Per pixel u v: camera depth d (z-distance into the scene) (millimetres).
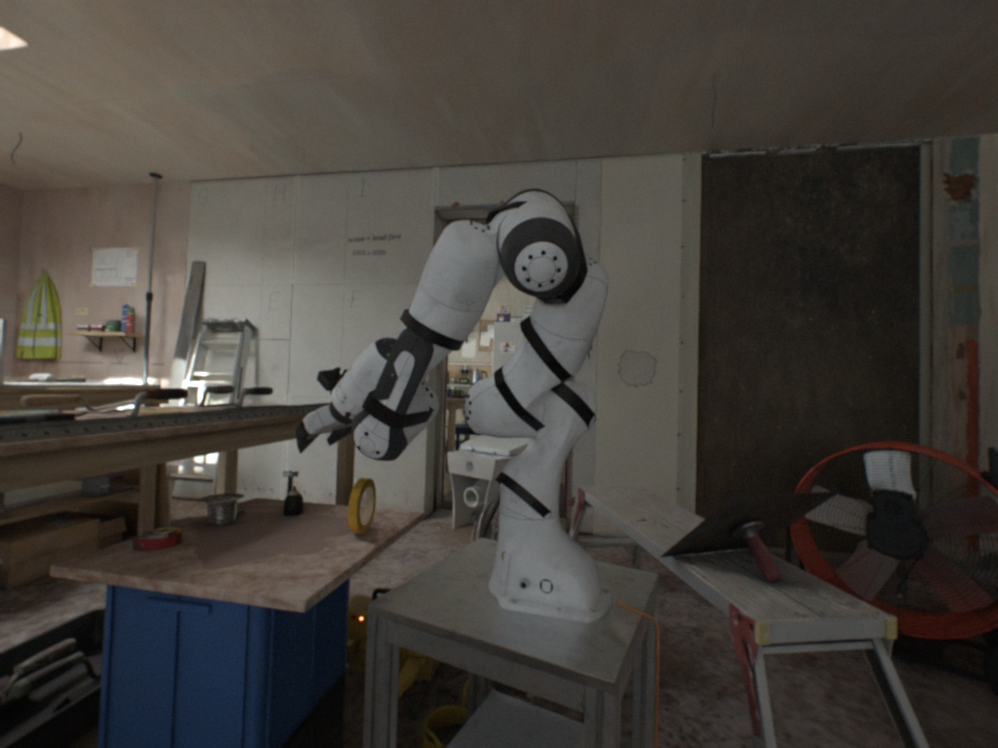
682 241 2824
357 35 1958
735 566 1192
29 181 3583
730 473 2758
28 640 1082
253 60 2132
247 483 3306
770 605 980
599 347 2892
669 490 2787
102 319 3584
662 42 1945
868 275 2662
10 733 913
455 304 669
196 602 736
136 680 749
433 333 677
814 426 2685
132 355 3522
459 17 1844
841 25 1827
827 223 2710
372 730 764
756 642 907
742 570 1165
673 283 2825
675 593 2083
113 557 774
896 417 2611
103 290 3592
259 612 720
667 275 2833
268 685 735
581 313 683
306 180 3304
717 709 1335
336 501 1665
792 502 1103
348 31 1937
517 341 6218
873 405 2634
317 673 879
